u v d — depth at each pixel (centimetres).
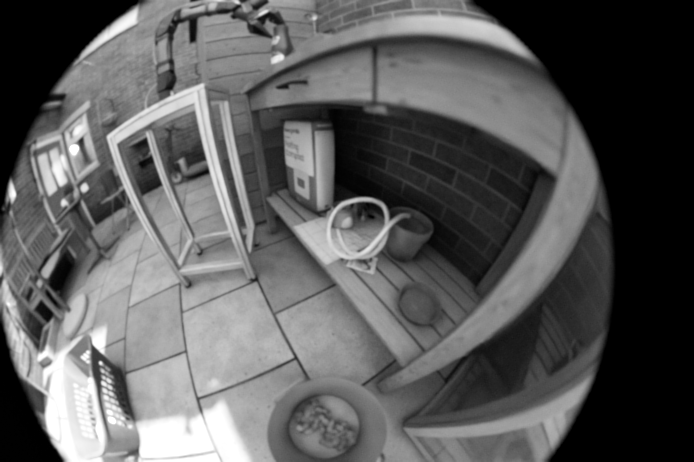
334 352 68.9
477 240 50.1
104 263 116.0
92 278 102.5
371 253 59.2
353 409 52.7
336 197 98.5
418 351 41.6
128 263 112.2
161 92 34.3
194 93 33.2
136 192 51.9
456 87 9.3
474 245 52.0
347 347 69.9
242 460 39.6
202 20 25.8
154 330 74.3
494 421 12.1
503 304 14.0
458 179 48.4
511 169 28.0
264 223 131.1
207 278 97.9
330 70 21.8
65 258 107.8
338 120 87.8
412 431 37.5
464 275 60.0
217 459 38.3
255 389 59.4
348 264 63.9
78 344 37.0
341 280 59.7
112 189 123.8
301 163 75.6
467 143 38.3
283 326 77.7
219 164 52.3
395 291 55.5
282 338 74.0
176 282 96.6
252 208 120.2
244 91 56.8
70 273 111.1
